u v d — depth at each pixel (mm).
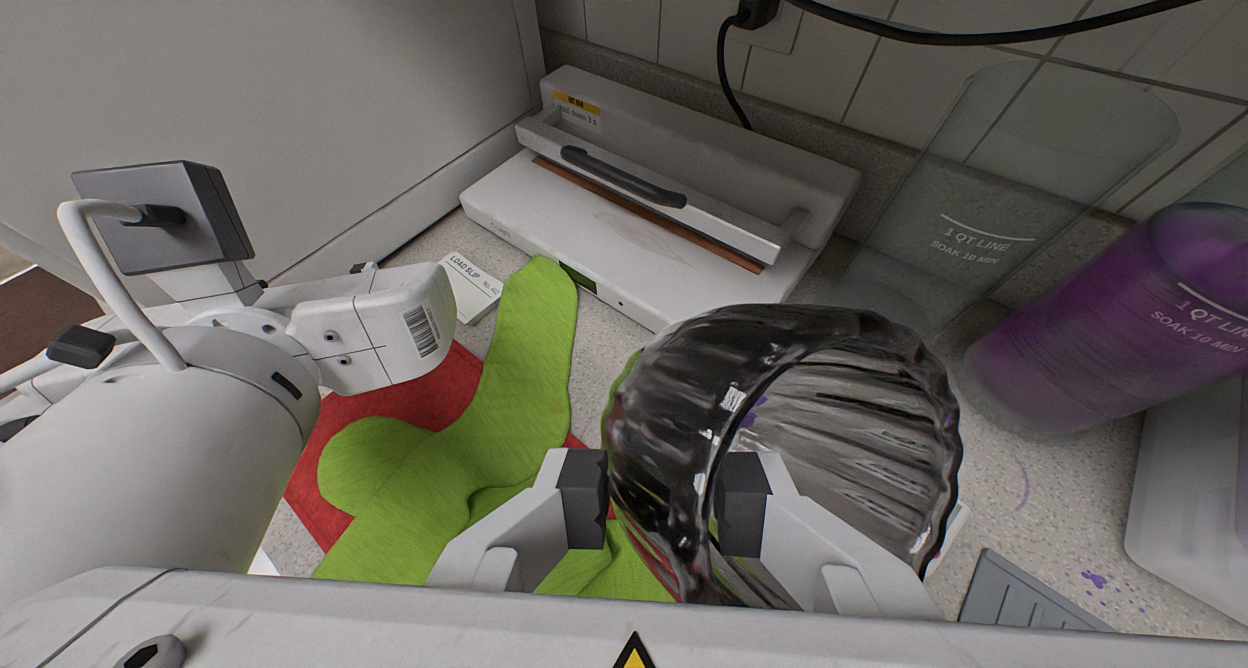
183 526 116
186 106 277
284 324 204
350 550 304
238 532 131
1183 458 278
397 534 306
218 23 268
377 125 376
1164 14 239
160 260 174
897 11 310
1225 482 247
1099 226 309
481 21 399
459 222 493
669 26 426
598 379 373
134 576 62
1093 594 270
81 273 358
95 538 100
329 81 330
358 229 414
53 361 144
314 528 316
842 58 351
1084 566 279
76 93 240
